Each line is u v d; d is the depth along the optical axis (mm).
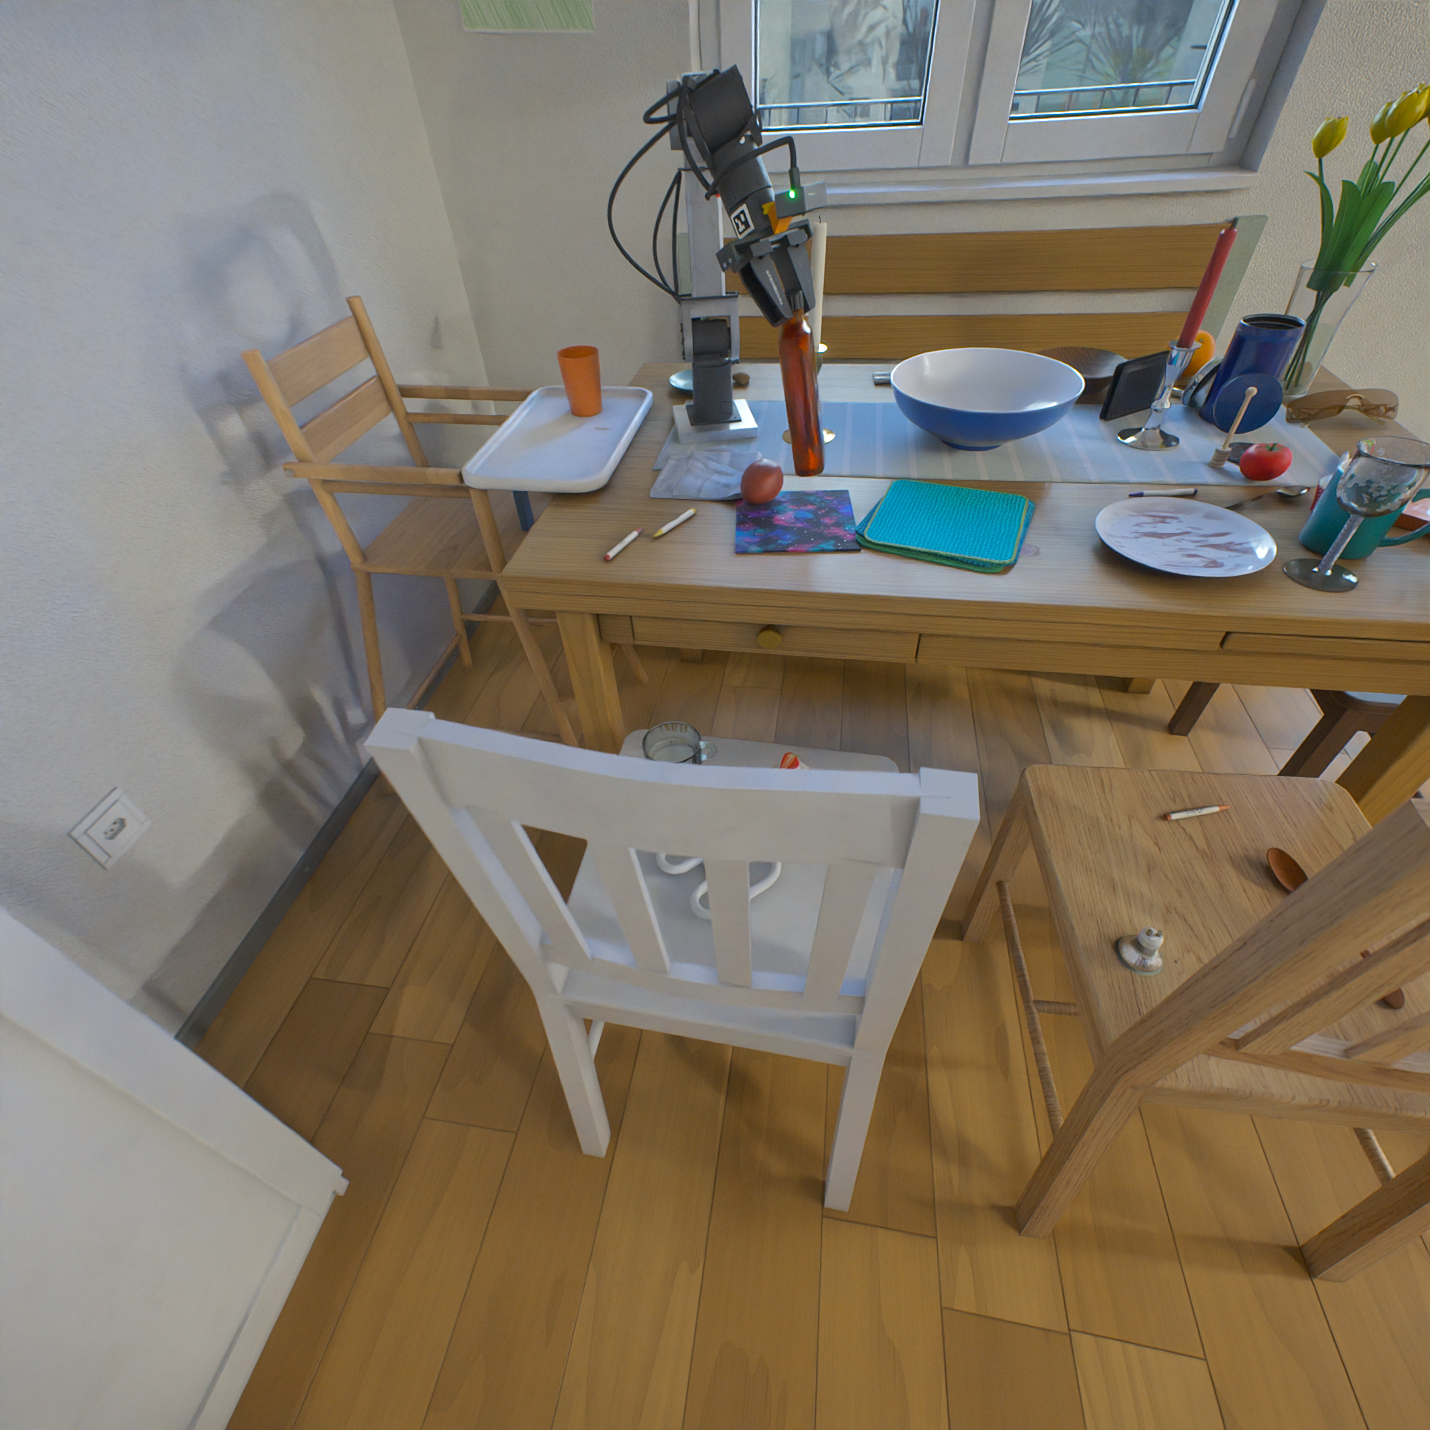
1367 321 1720
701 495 1095
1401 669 916
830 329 1872
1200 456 1124
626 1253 1038
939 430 1106
